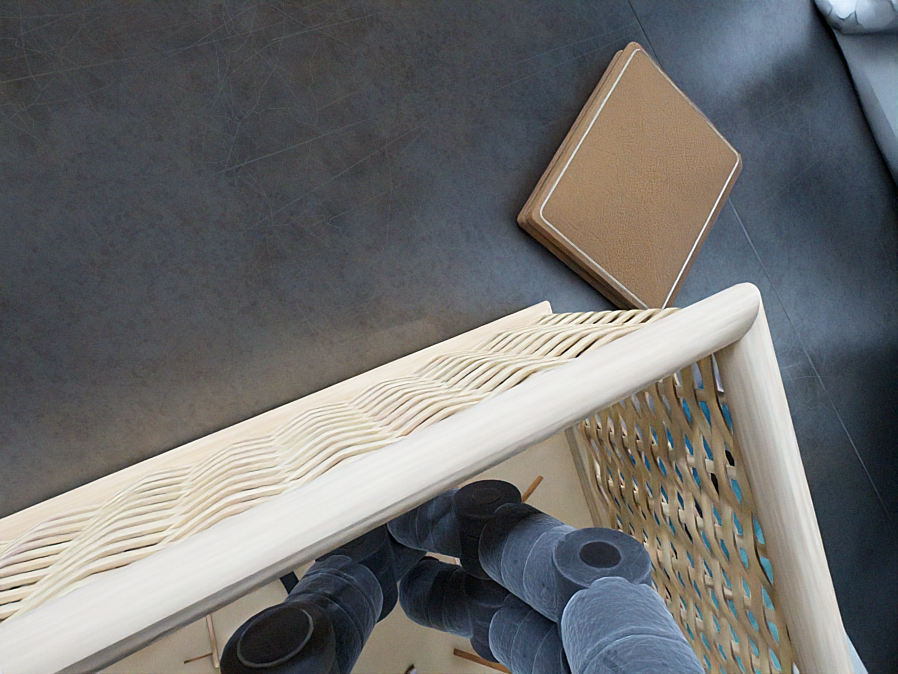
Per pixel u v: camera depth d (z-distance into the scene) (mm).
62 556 126
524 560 135
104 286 183
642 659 95
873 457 348
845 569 338
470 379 161
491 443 107
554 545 132
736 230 298
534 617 148
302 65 207
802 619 152
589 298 260
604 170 245
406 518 162
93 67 181
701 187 268
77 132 179
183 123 192
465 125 234
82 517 154
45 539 139
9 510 173
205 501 124
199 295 194
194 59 193
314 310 210
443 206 230
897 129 331
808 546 145
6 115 172
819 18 324
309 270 209
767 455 143
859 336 341
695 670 95
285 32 205
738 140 298
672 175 260
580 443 239
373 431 142
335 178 213
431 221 228
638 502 215
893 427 356
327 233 211
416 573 175
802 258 320
